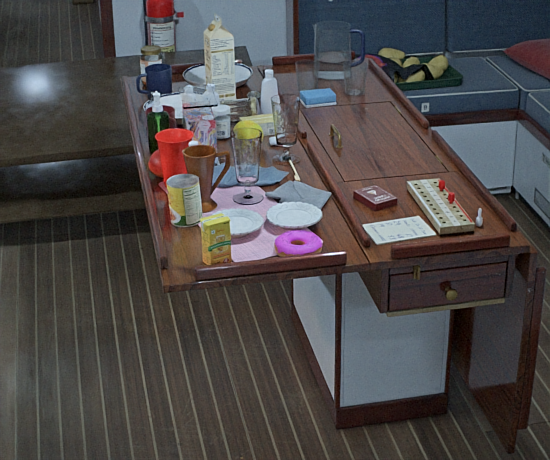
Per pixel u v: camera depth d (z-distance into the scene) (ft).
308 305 10.993
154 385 10.893
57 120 13.100
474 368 9.719
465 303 8.326
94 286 12.683
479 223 8.405
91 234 13.864
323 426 10.248
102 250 13.474
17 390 10.823
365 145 9.915
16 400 10.675
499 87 14.010
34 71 13.906
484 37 15.142
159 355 11.377
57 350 11.479
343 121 10.450
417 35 14.959
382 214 8.659
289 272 7.872
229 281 7.810
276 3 14.763
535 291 8.366
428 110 13.865
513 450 9.042
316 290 10.516
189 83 11.318
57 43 21.283
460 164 9.352
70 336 11.723
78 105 13.345
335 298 9.617
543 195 13.502
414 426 10.208
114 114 13.216
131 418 10.403
